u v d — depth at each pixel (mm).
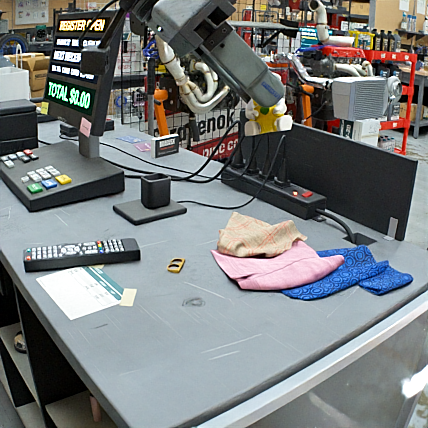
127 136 1545
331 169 990
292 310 671
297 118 4718
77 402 1063
